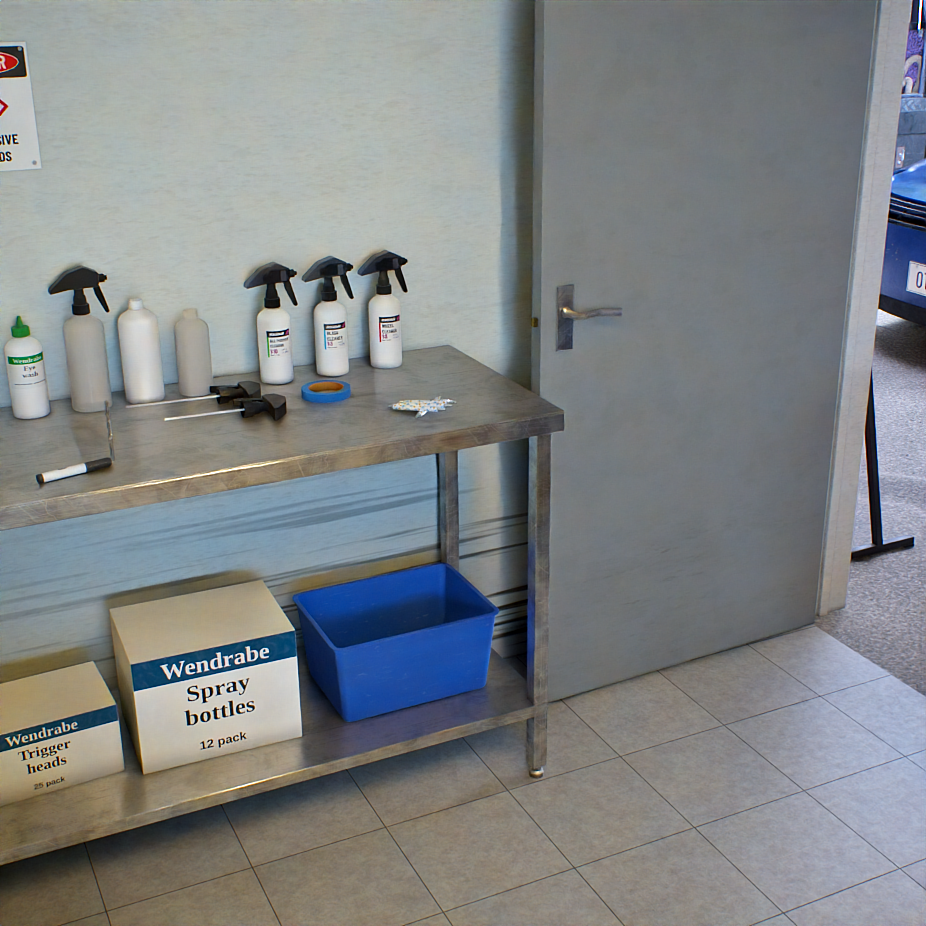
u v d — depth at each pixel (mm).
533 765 2913
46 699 2596
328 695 2866
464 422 2533
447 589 3083
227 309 2800
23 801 2540
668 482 3176
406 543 3199
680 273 2988
